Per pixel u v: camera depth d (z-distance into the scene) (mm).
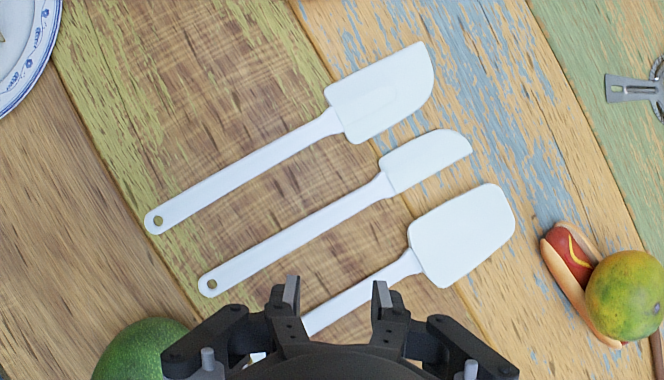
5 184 345
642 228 547
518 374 203
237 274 410
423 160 449
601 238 530
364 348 214
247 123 413
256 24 410
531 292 506
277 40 417
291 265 431
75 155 367
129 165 383
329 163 437
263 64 415
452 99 469
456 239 463
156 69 386
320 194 436
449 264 460
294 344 193
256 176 418
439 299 475
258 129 417
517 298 502
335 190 440
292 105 425
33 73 337
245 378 180
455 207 458
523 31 489
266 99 417
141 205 388
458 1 466
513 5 484
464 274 462
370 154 448
